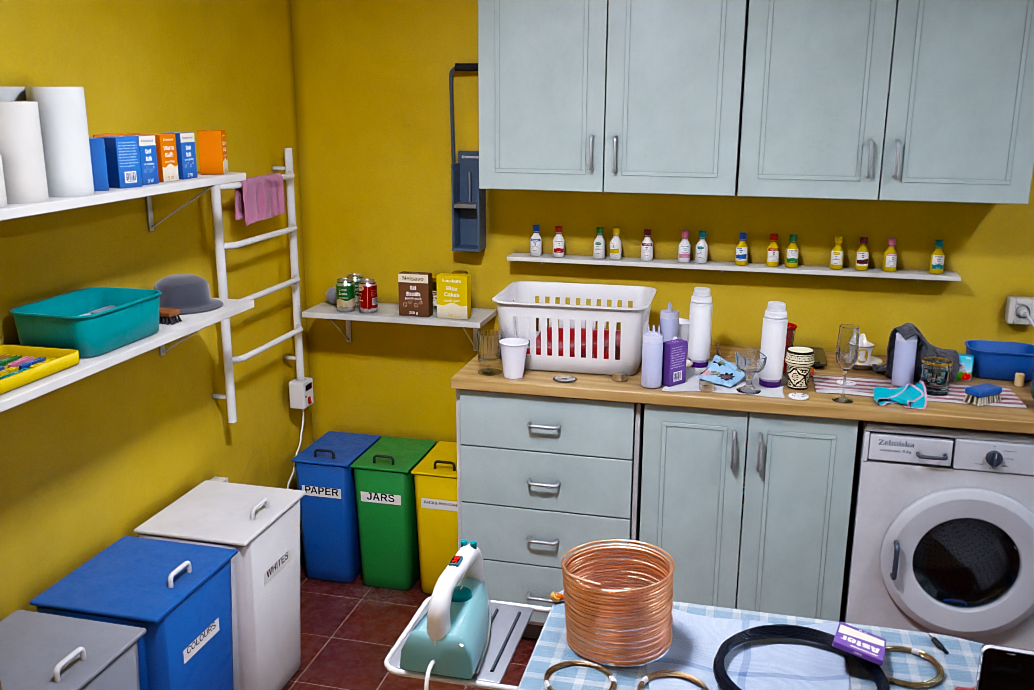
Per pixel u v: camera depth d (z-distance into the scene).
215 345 3.079
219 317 2.601
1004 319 3.103
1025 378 2.925
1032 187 2.997
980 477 2.663
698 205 3.251
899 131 2.754
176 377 2.880
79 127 2.047
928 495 2.692
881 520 2.758
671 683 1.458
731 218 3.235
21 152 1.906
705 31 2.812
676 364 2.859
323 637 3.195
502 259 3.459
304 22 3.421
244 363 3.263
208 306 2.652
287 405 3.589
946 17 2.656
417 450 3.544
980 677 1.310
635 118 2.919
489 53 2.975
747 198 3.208
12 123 1.886
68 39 2.346
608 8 2.862
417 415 3.689
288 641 2.920
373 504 3.426
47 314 2.140
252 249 3.266
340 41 3.407
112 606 2.264
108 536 2.617
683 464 2.854
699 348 3.037
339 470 3.422
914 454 2.685
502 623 1.641
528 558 3.050
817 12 2.730
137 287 2.670
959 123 2.712
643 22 2.847
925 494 2.710
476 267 3.490
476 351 3.568
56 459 2.399
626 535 2.952
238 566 2.618
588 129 2.960
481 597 1.598
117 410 2.620
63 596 2.308
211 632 2.464
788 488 2.796
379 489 3.404
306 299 3.682
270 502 2.841
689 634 1.591
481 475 3.019
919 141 2.748
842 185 2.825
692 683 1.458
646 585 1.626
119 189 2.214
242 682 2.724
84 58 2.405
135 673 2.156
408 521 3.424
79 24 2.380
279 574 2.815
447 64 3.337
